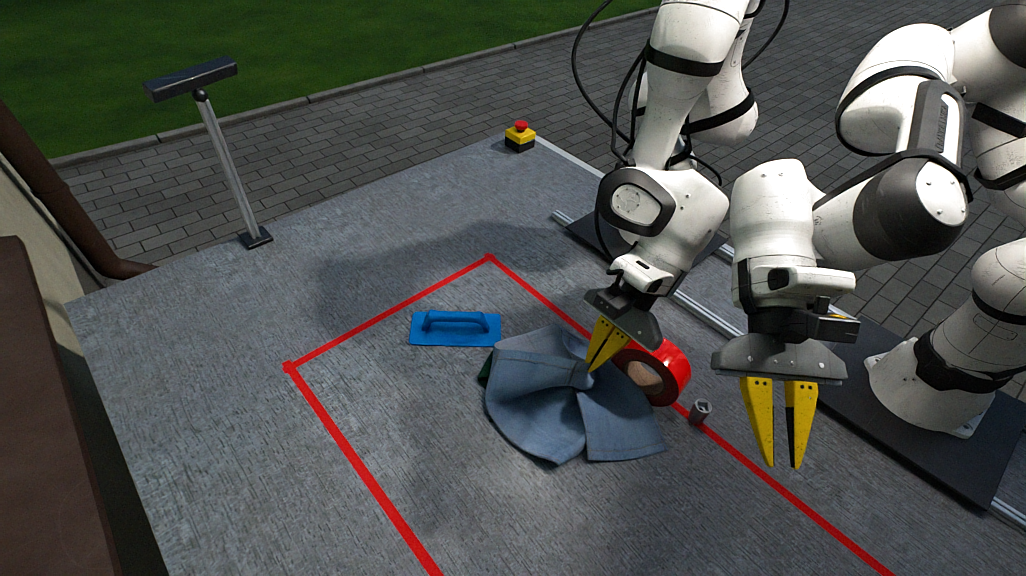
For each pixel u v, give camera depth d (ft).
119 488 3.314
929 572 2.458
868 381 3.137
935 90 1.881
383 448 2.752
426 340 3.285
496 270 3.805
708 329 3.492
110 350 3.114
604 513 2.564
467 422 2.892
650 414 2.943
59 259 5.368
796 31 17.192
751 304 1.794
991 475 2.742
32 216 5.344
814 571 2.423
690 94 2.333
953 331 2.644
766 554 2.464
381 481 2.622
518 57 14.281
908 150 1.724
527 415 2.921
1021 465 2.891
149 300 3.419
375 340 3.277
